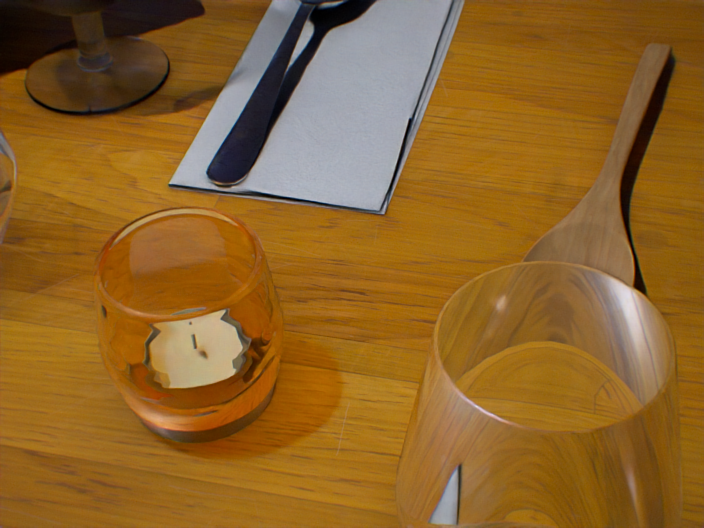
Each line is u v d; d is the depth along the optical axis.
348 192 0.511
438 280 0.471
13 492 0.402
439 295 0.465
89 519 0.392
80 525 0.390
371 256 0.484
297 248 0.490
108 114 0.571
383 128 0.544
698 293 0.459
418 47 0.597
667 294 0.459
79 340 0.455
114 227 0.506
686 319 0.448
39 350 0.452
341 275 0.476
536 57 0.591
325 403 0.425
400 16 0.621
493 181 0.518
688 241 0.482
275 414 0.423
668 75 0.573
